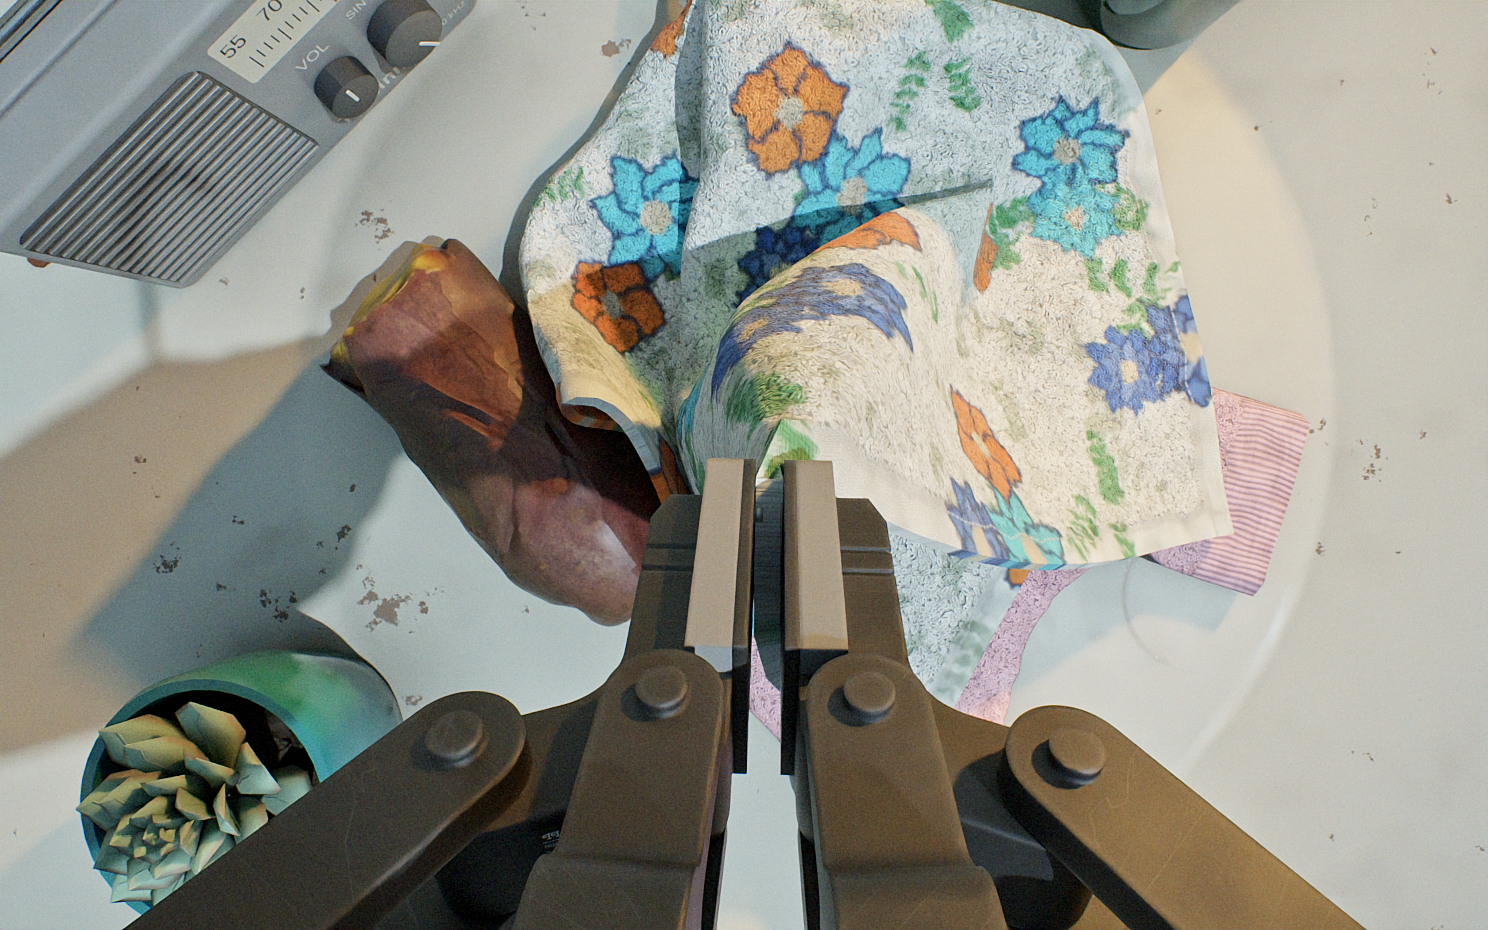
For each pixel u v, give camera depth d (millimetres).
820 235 299
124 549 328
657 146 300
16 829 333
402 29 278
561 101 318
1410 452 312
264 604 327
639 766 75
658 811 72
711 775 75
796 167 285
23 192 234
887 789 74
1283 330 312
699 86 301
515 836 77
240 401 325
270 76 266
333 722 273
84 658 330
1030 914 81
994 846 77
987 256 300
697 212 287
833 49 272
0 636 331
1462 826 315
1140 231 307
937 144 300
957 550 187
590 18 316
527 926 59
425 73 320
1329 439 313
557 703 325
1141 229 307
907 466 169
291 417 325
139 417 326
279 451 325
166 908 65
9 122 231
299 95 282
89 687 330
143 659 329
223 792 249
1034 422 278
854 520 112
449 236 321
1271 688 316
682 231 298
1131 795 74
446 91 319
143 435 327
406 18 277
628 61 316
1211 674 316
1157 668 317
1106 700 318
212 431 326
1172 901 66
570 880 62
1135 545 274
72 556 329
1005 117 306
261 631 328
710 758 76
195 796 255
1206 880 67
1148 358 298
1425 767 315
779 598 117
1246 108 311
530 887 62
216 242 311
